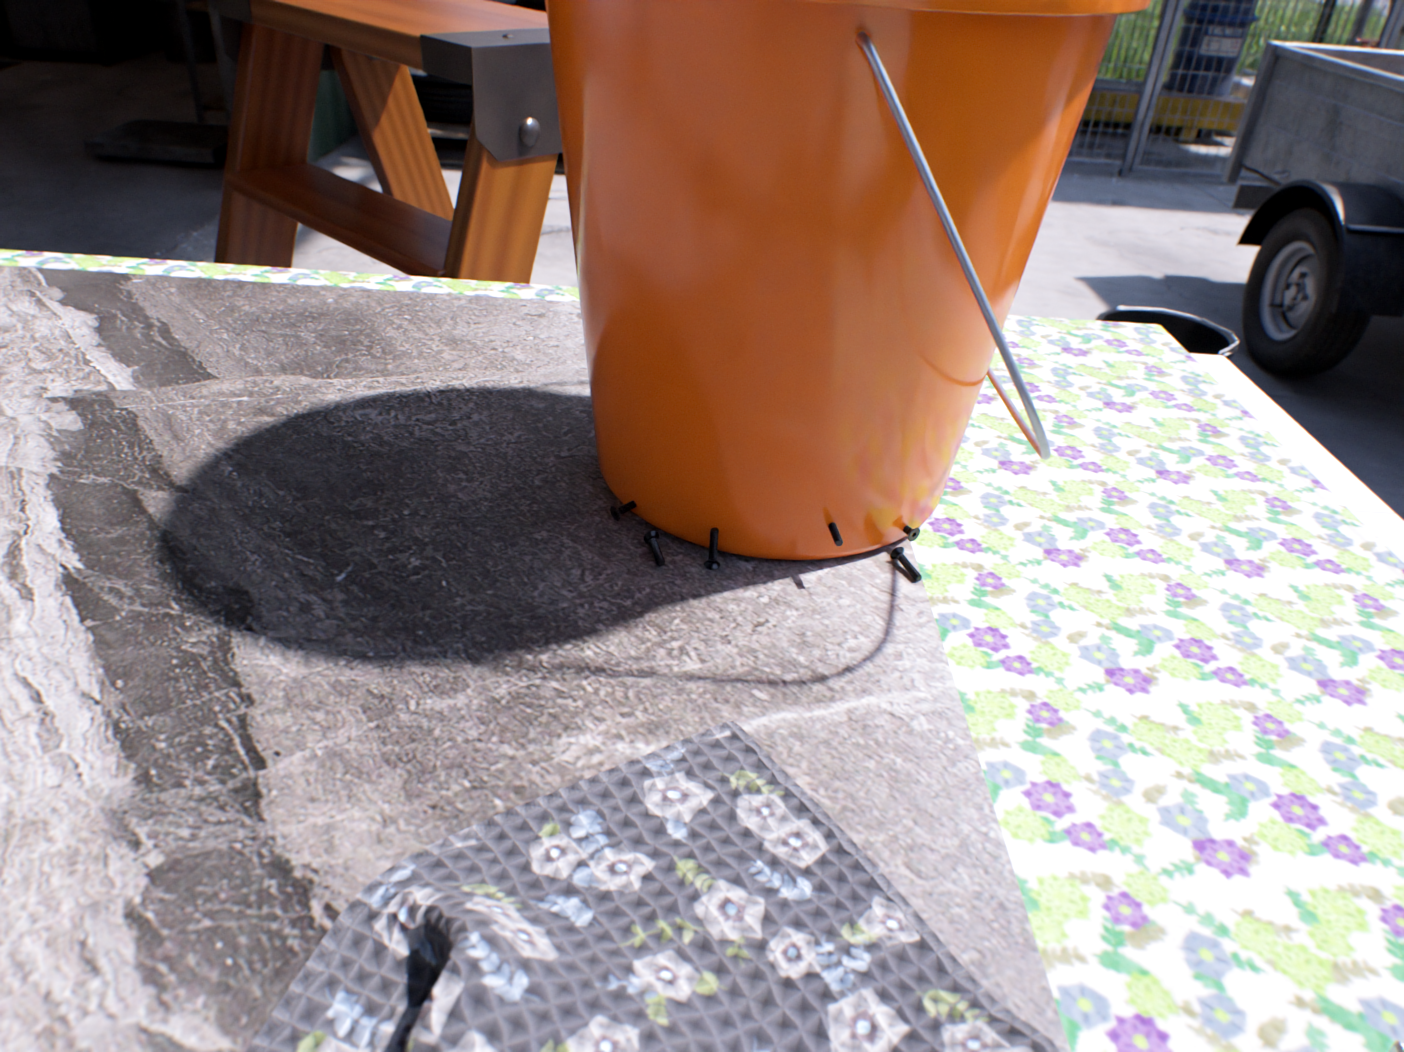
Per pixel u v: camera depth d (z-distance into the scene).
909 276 0.402
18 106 4.936
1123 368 0.738
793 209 0.381
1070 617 0.475
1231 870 0.355
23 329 0.661
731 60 0.355
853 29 0.341
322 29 1.061
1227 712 0.425
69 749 0.362
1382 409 2.905
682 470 0.470
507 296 0.779
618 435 0.492
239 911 0.312
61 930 0.302
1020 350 0.754
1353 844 0.369
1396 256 2.702
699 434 0.453
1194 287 3.747
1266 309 3.130
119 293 0.724
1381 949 0.331
